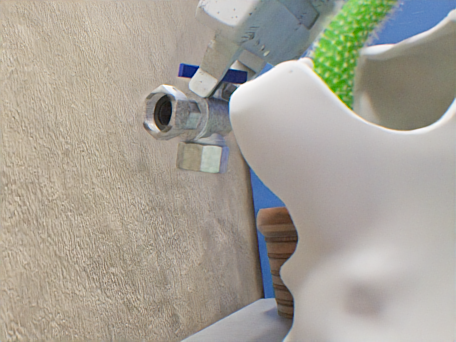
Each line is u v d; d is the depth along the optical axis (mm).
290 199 370
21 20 470
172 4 758
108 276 543
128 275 577
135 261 592
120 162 588
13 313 422
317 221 357
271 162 356
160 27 715
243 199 930
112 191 567
